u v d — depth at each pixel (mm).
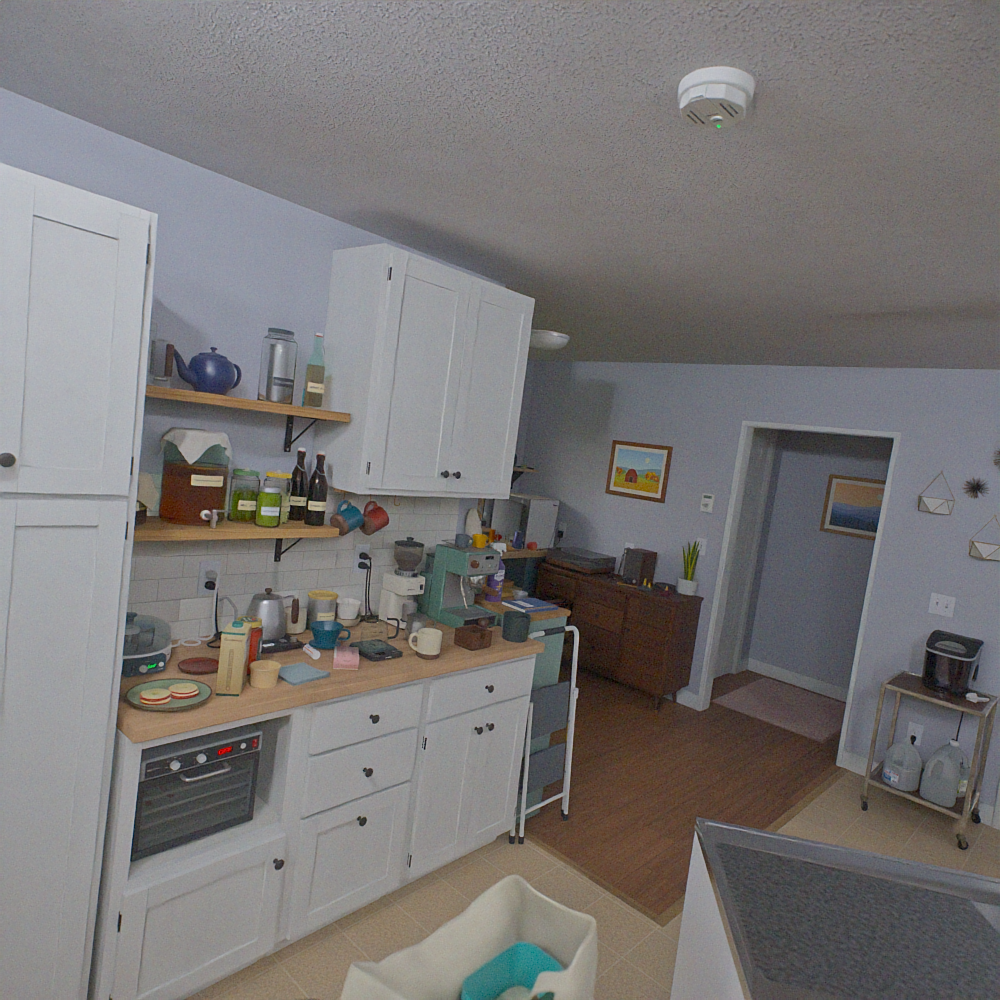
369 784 2341
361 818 2308
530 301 2959
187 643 2365
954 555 3993
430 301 2552
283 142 1921
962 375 3986
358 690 2215
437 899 2633
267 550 2580
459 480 2792
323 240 2561
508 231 2443
